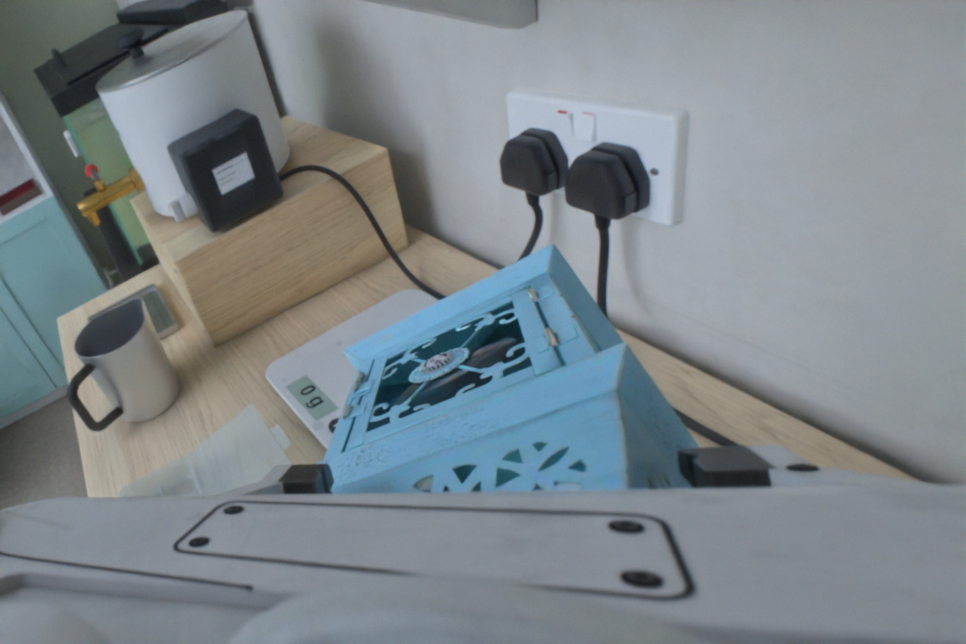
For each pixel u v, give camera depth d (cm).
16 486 190.3
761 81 31.8
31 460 197.7
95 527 11.2
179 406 65.2
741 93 33.0
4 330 198.0
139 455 61.7
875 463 33.8
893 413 33.9
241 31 61.4
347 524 9.0
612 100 40.8
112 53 92.9
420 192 70.9
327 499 10.2
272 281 68.0
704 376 42.1
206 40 59.7
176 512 11.1
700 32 33.5
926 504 6.4
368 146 65.2
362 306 64.9
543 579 6.6
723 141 35.2
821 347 35.8
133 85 61.7
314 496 10.6
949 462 32.5
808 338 36.3
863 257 31.5
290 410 57.3
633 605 5.8
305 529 9.2
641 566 6.4
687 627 5.4
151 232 74.5
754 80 32.1
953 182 26.7
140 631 7.7
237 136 58.7
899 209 29.0
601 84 41.0
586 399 13.0
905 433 33.8
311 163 68.3
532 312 19.4
